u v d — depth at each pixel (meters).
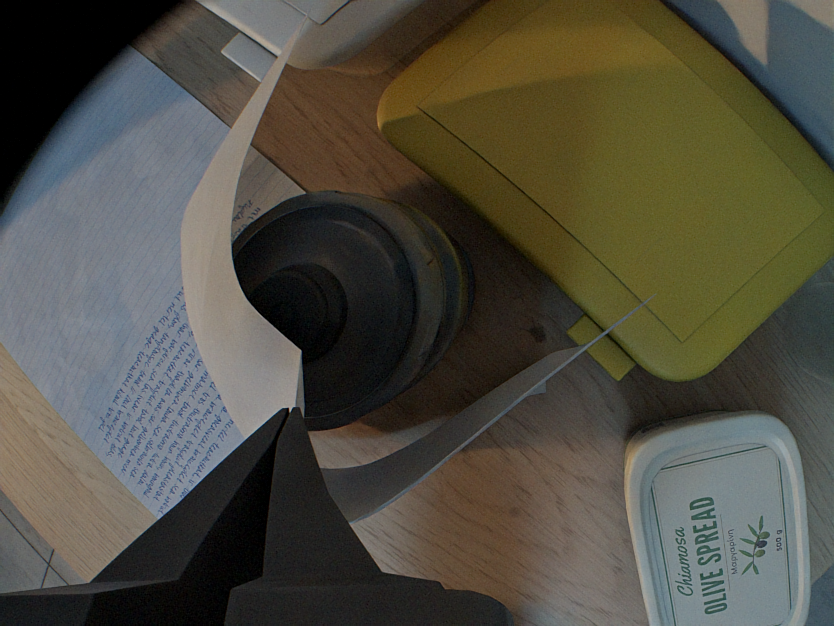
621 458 0.353
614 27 0.204
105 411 0.292
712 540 0.314
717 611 0.332
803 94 0.221
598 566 0.380
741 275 0.264
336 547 0.082
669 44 0.211
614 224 0.249
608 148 0.233
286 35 0.156
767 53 0.208
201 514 0.084
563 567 0.377
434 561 0.365
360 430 0.327
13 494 0.297
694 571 0.320
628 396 0.339
